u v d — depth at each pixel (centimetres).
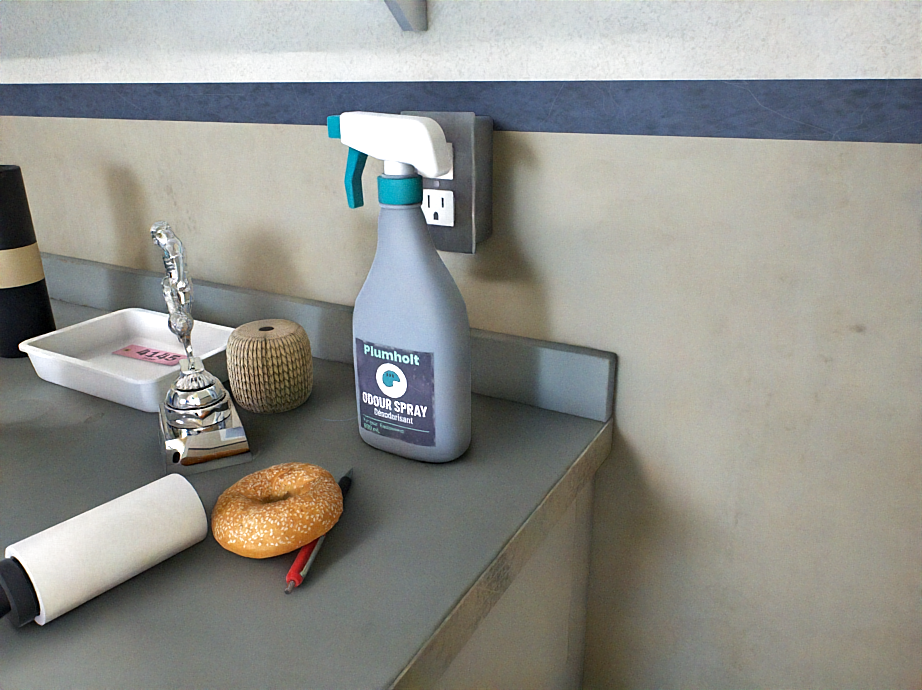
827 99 49.2
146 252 90.5
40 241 101.3
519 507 51.4
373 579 44.4
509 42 59.0
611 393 63.3
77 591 40.6
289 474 50.3
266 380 64.0
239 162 77.9
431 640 39.9
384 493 53.4
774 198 52.8
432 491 53.5
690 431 61.8
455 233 61.7
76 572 40.5
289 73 70.9
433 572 44.9
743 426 59.3
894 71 46.9
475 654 49.3
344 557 46.4
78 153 91.0
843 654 61.2
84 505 52.5
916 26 45.6
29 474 56.6
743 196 53.8
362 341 56.0
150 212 87.7
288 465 51.3
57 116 90.8
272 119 73.8
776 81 50.4
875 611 58.7
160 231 54.3
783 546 60.9
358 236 73.0
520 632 56.6
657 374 61.6
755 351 56.9
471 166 59.0
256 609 42.1
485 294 67.7
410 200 52.0
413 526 49.5
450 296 53.4
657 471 64.5
